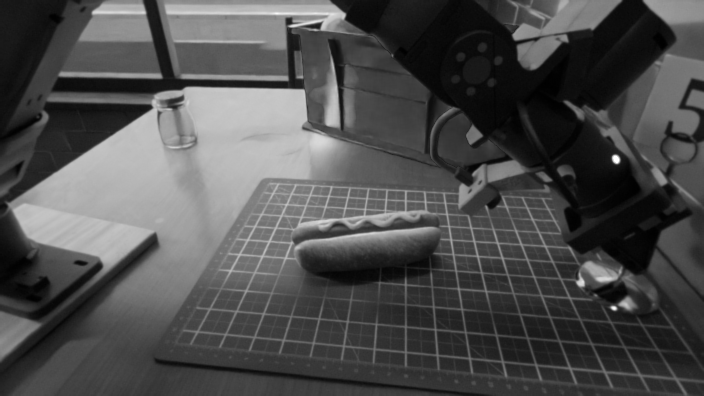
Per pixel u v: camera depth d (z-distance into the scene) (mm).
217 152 649
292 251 429
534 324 343
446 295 372
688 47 408
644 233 338
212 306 363
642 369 305
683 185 407
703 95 282
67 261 388
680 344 324
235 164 612
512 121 287
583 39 246
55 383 302
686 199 402
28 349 326
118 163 618
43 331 336
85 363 316
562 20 286
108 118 1578
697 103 286
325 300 368
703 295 376
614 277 374
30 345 327
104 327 347
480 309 358
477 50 247
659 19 246
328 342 329
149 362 317
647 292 363
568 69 253
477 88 260
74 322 352
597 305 361
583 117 297
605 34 252
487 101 264
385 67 590
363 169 595
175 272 406
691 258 392
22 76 271
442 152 600
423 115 590
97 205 515
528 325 342
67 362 317
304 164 610
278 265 410
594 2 265
